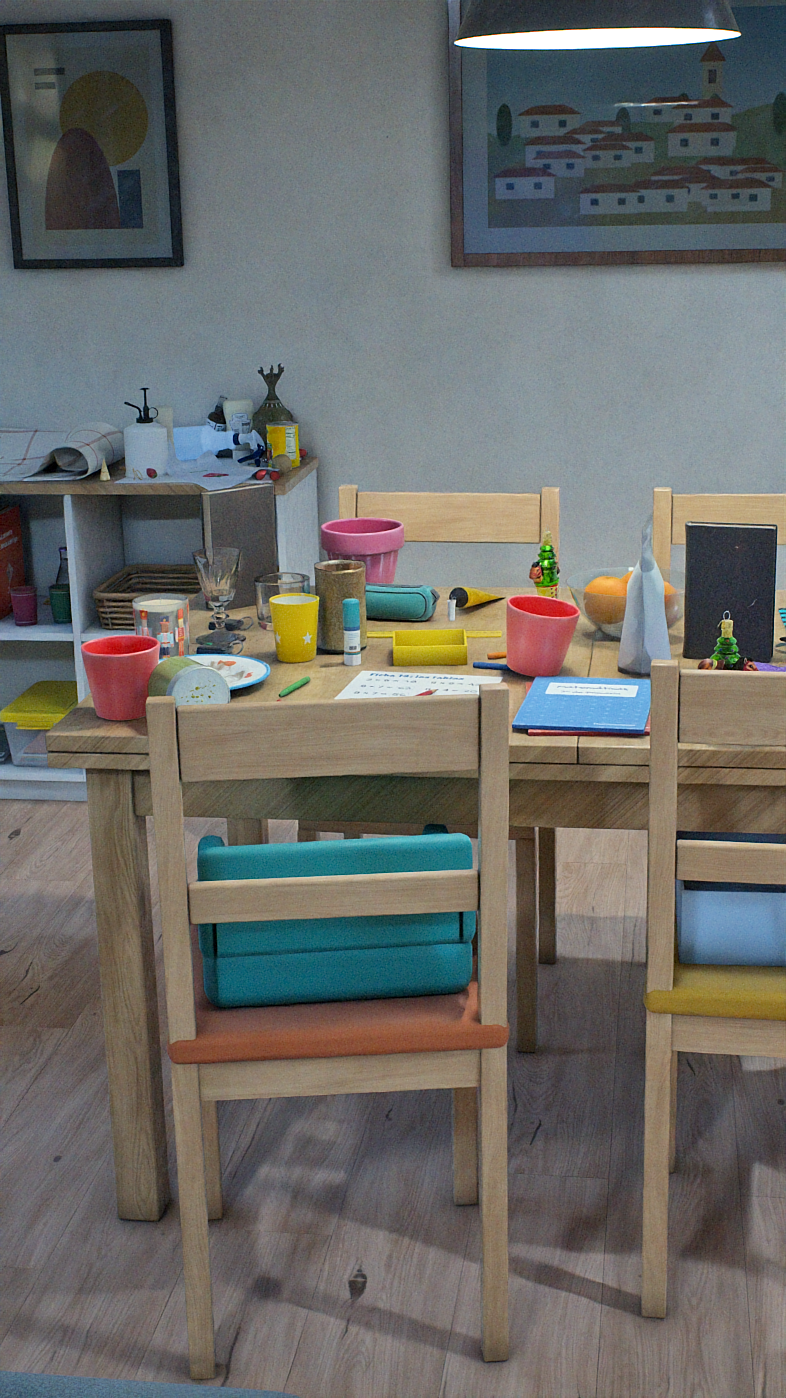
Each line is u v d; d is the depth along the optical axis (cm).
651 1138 232.9
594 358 434.4
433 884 212.3
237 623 294.3
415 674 265.3
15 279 448.8
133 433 421.1
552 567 289.1
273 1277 250.9
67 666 472.8
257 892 211.1
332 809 244.0
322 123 428.2
